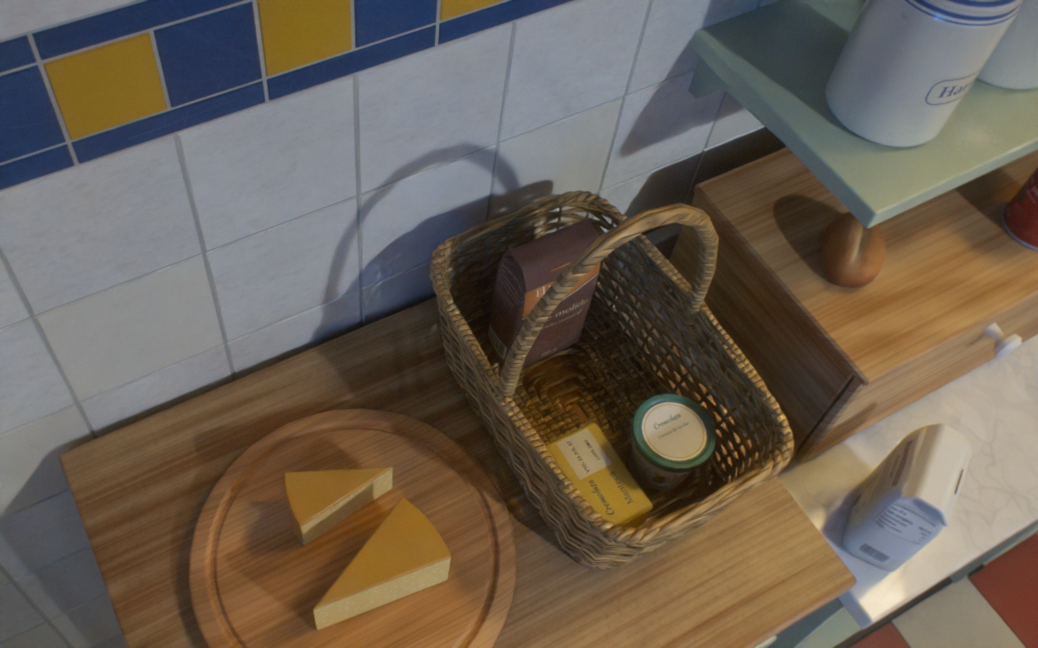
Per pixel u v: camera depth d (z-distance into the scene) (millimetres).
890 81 862
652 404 955
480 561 923
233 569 907
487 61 877
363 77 816
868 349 1006
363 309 1089
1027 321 1172
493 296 1008
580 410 1034
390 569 851
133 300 886
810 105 945
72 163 734
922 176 899
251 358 1051
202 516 938
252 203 866
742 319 1147
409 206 984
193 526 949
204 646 887
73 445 1011
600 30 922
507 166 1016
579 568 944
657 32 968
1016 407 1233
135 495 964
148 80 711
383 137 885
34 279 805
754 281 1099
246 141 805
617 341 1080
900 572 1104
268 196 869
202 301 936
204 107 756
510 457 972
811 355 1058
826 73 971
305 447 980
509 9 840
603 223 1036
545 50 905
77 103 696
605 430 1019
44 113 688
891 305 1039
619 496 934
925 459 1009
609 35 935
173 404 1044
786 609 932
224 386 1037
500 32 857
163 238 844
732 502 935
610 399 1039
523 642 903
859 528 1071
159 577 920
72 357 904
